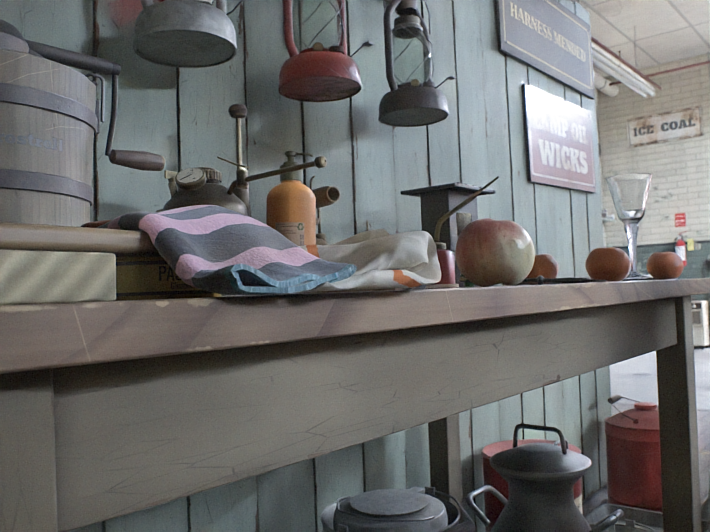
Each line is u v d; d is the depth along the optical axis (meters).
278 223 1.019
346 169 1.429
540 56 2.196
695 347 7.370
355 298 0.430
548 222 2.193
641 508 2.154
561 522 1.010
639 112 7.883
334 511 1.175
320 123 1.374
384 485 1.464
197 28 0.937
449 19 1.791
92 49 0.997
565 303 0.683
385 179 1.529
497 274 0.680
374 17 1.532
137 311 0.310
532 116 2.119
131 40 1.046
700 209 7.421
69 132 0.647
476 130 1.863
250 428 0.420
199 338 0.336
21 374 0.300
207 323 0.340
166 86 1.092
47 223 0.623
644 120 7.829
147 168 0.836
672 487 1.167
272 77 1.280
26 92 0.602
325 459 1.329
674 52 7.337
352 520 1.055
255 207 1.229
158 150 1.074
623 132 8.010
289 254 0.447
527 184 2.094
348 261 0.487
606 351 0.897
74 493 0.330
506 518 1.052
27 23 0.922
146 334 0.313
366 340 0.512
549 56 2.252
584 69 2.496
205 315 0.340
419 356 0.564
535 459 1.027
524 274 0.686
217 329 0.345
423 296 0.489
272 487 1.221
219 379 0.404
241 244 0.418
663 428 1.179
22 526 0.296
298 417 0.452
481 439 1.790
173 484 0.374
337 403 0.483
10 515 0.292
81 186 0.665
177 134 1.110
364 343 0.510
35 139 0.611
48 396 0.309
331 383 0.479
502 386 0.671
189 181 0.893
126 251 0.380
